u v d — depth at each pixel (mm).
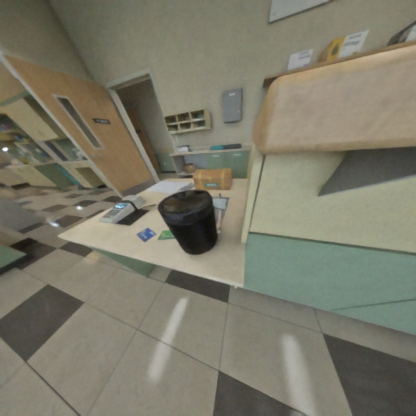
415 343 559
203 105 1726
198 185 755
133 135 2380
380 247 231
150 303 800
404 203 165
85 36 1541
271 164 175
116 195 2769
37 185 4145
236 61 1359
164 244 381
